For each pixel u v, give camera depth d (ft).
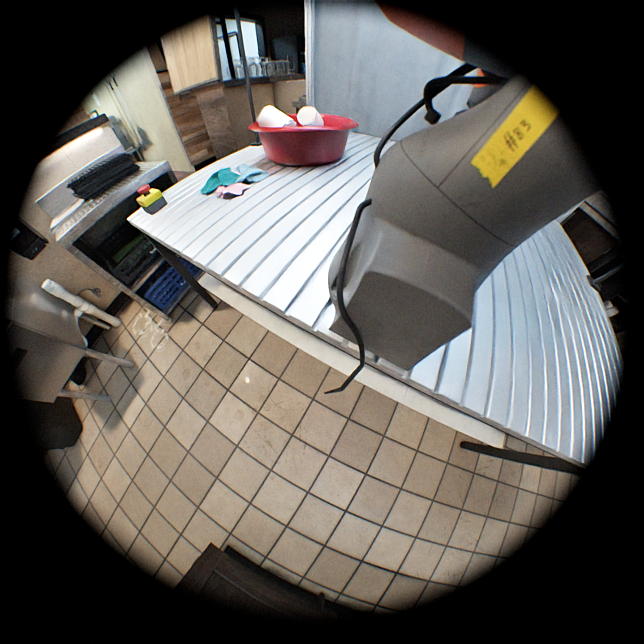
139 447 2.095
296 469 2.189
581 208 1.521
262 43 5.089
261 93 3.618
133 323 3.245
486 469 1.973
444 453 2.206
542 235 1.449
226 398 2.660
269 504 1.910
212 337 3.163
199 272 3.571
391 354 0.673
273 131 1.312
